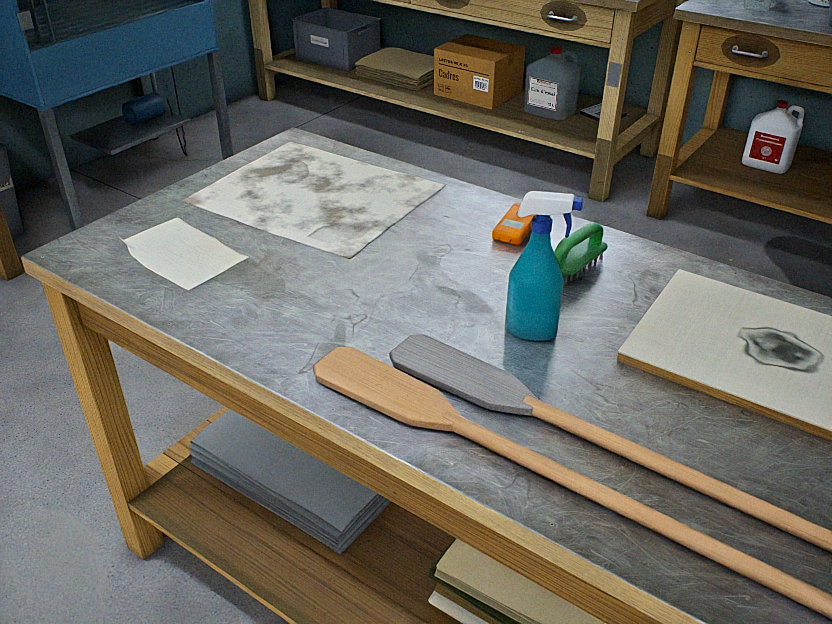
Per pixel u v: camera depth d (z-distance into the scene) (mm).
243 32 4566
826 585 991
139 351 1574
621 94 3413
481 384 1262
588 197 3727
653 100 3928
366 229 1696
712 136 3755
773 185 3348
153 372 2710
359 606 1738
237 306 1471
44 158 3831
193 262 1591
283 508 1888
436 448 1180
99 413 1795
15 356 2779
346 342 1384
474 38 4174
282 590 1770
